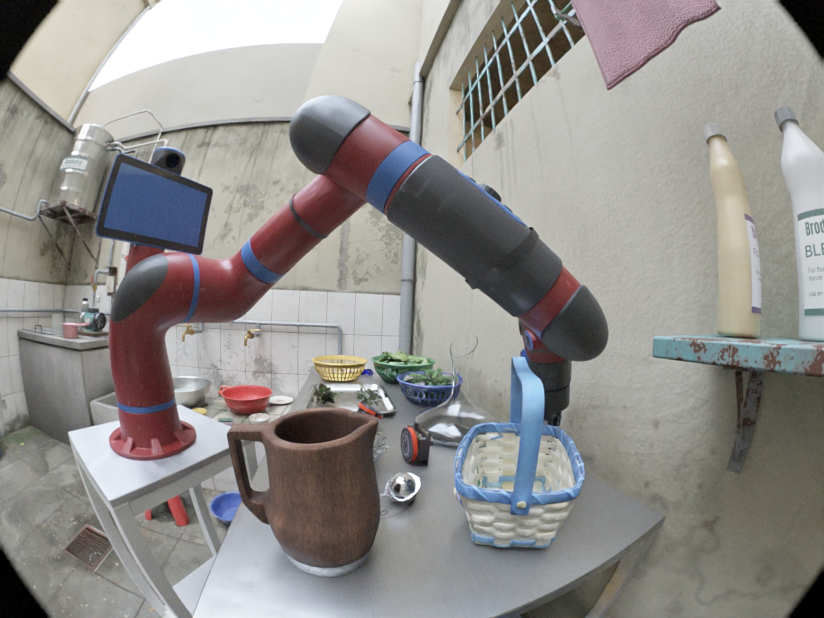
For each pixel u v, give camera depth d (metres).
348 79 2.120
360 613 0.160
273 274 0.487
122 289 0.283
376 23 2.166
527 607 0.165
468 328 1.049
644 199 0.349
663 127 0.277
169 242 0.405
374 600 0.179
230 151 1.647
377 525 0.245
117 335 0.288
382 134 0.246
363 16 2.119
